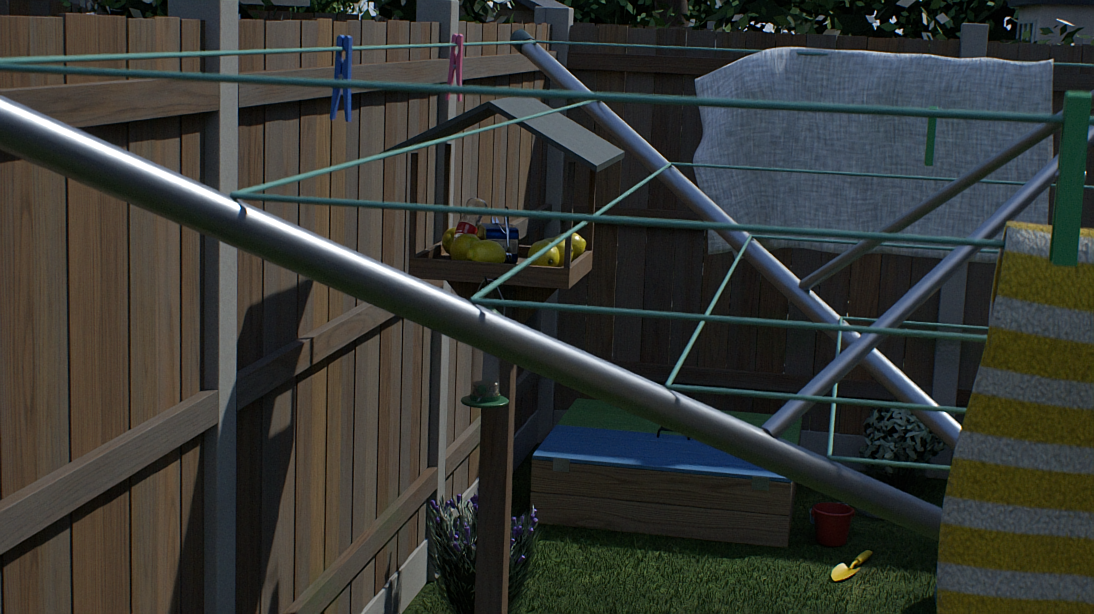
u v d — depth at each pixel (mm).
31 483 2606
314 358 3869
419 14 4927
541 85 6544
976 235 1221
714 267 6733
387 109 4422
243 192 891
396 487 4805
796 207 2172
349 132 4115
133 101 2805
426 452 5116
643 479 5768
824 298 6666
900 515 1215
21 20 2471
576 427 6255
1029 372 787
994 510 802
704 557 5579
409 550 5008
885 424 6378
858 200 2131
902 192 2135
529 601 5093
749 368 6772
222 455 3331
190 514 3264
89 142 822
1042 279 785
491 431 3871
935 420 1627
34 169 2549
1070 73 6330
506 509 3908
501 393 3850
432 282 4919
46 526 2604
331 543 4205
